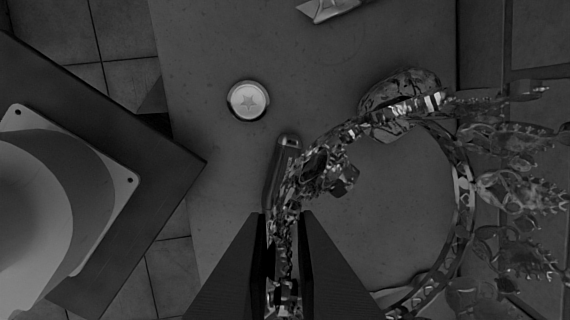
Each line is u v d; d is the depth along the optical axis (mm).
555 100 251
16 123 284
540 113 266
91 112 294
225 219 369
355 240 391
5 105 285
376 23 344
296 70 345
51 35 914
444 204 394
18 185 223
